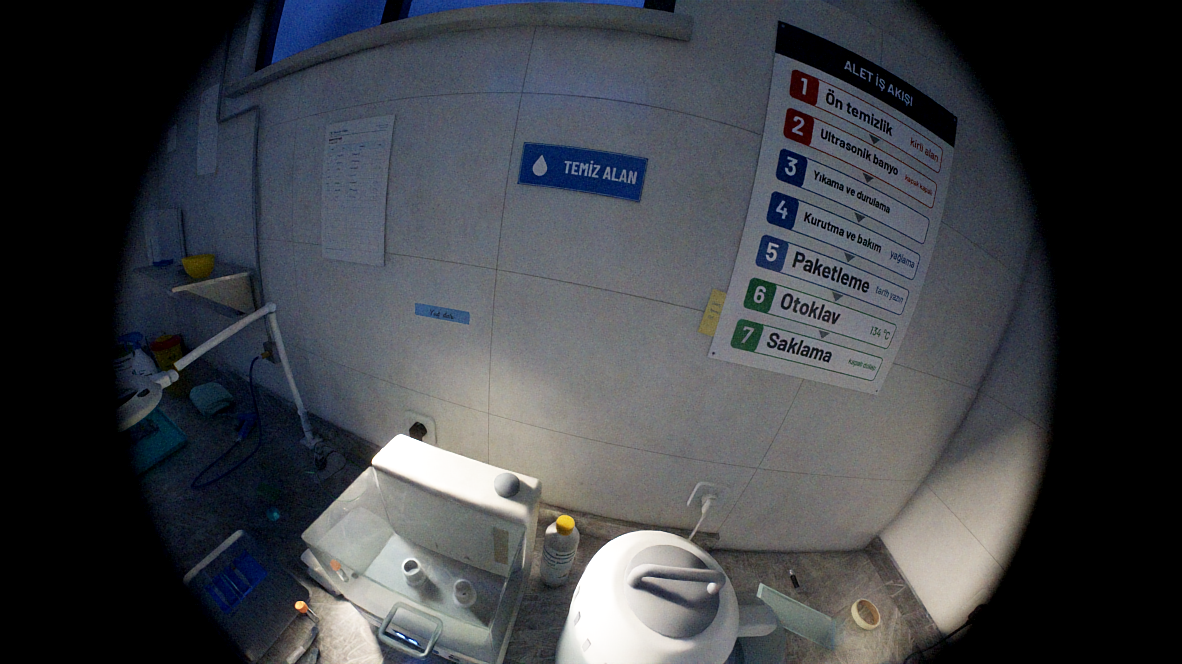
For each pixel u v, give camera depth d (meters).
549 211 0.445
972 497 0.355
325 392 0.669
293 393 0.613
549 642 0.409
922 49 0.228
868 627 0.384
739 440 0.536
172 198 0.549
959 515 0.372
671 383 0.514
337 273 0.536
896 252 0.368
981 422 0.384
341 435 0.690
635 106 0.373
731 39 0.310
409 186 0.456
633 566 0.293
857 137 0.322
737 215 0.406
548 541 0.473
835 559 0.596
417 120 0.412
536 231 0.458
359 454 0.702
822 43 0.278
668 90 0.357
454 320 0.528
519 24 0.335
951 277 0.356
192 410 0.567
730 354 0.478
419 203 0.464
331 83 0.392
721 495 0.578
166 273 0.405
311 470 0.604
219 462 0.481
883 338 0.421
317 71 0.382
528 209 0.448
